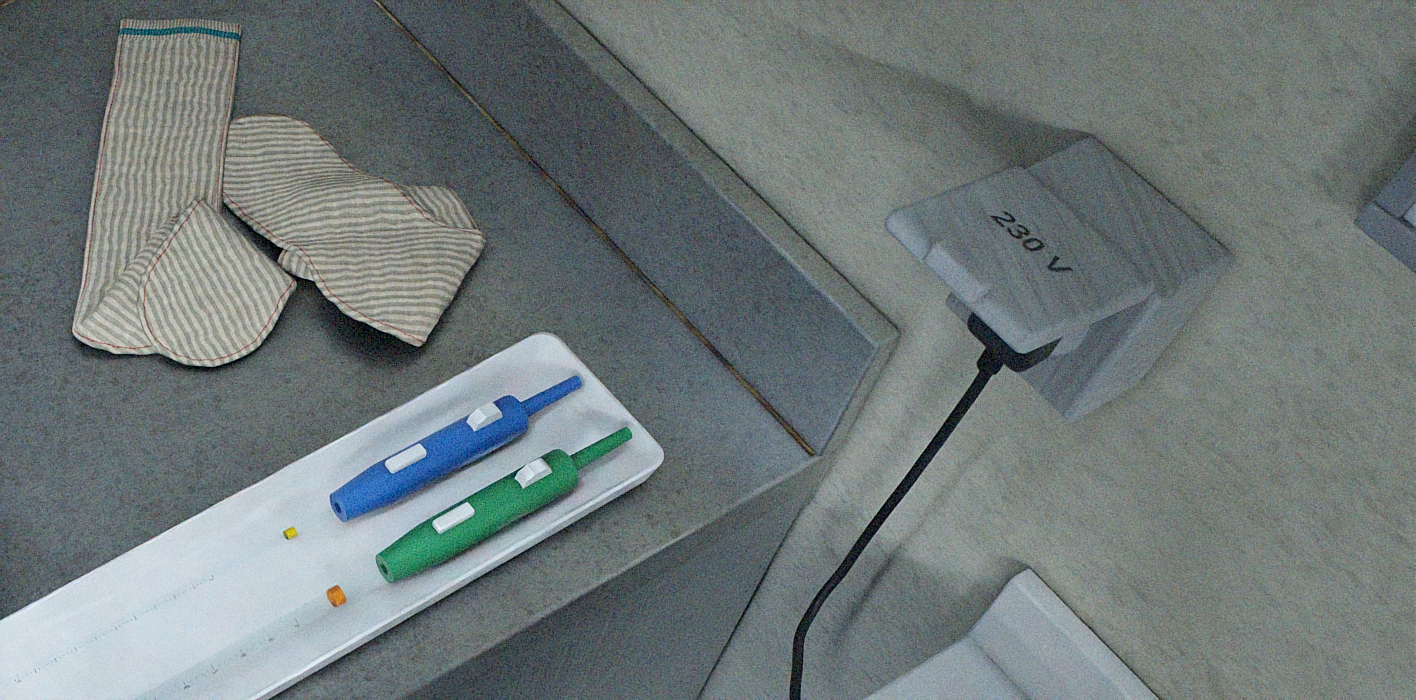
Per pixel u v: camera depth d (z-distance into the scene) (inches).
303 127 41.16
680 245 37.13
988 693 34.51
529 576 35.00
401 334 37.34
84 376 37.62
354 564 35.02
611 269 39.12
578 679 39.97
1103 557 31.45
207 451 36.60
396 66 42.46
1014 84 28.00
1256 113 24.38
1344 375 25.17
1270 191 24.79
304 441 36.72
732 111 34.68
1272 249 25.23
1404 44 22.02
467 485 35.99
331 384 37.49
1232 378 26.98
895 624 38.24
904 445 34.97
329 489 35.95
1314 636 27.99
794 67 32.44
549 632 35.53
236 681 33.68
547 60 38.19
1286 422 26.48
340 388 37.43
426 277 37.88
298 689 33.72
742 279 35.75
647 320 38.37
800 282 34.11
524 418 35.84
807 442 36.50
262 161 40.59
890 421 35.00
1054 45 26.92
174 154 40.72
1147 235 25.91
